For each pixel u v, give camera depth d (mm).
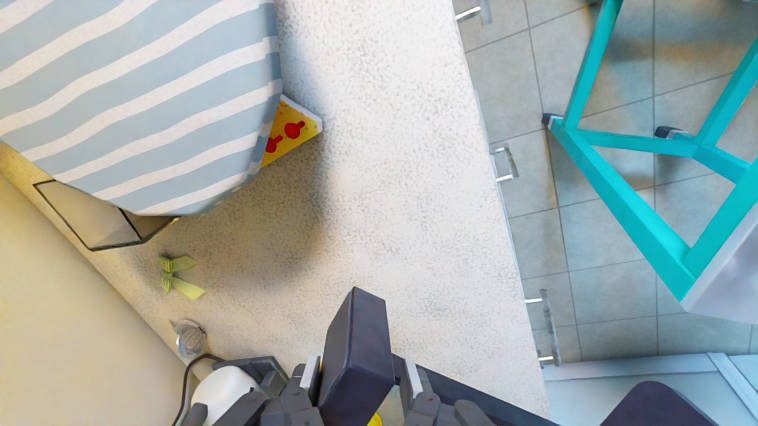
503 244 359
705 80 999
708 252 396
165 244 449
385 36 280
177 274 475
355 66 296
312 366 195
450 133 310
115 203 275
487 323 418
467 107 296
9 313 425
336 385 175
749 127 1040
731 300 392
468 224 354
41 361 441
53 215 459
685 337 1465
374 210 366
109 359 505
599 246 1322
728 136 1060
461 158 320
